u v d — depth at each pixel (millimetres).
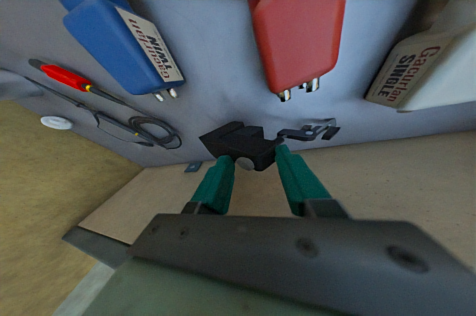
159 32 92
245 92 126
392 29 78
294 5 51
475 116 114
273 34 59
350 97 116
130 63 79
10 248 178
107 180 292
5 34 112
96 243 176
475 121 118
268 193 150
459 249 73
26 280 185
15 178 190
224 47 97
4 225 177
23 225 190
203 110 153
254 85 119
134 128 189
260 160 91
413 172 115
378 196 109
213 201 67
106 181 290
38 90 161
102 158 290
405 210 95
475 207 84
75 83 126
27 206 195
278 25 56
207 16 84
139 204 223
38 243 199
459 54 57
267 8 52
